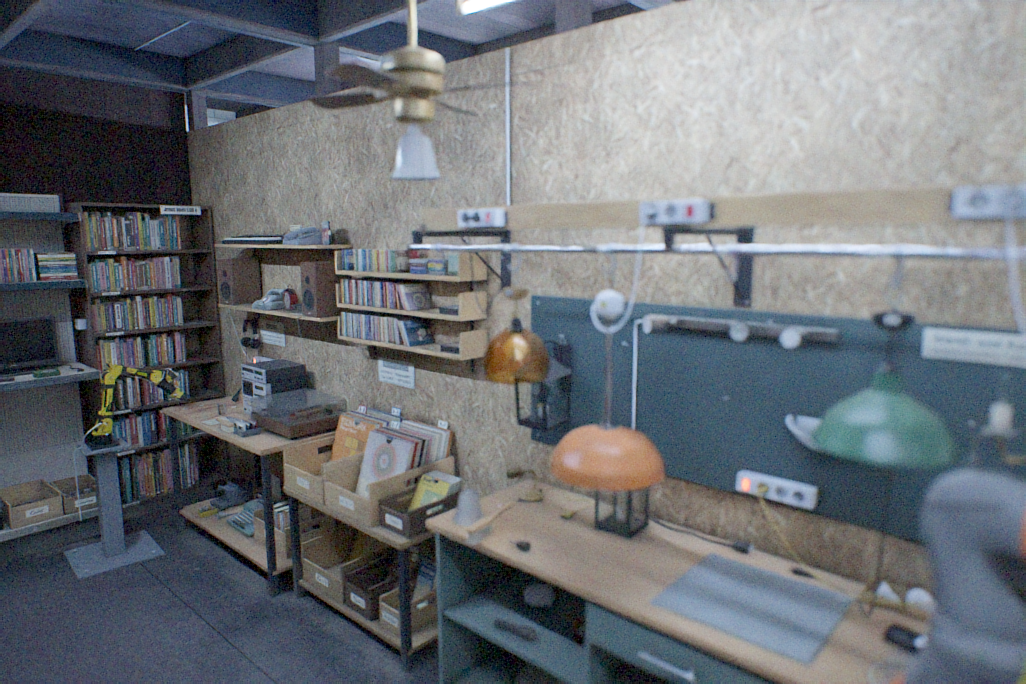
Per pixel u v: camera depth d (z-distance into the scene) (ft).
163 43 14.211
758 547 7.383
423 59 6.401
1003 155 5.533
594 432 6.524
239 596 11.436
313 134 12.329
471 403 10.270
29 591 11.626
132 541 13.439
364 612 10.189
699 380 7.563
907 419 4.586
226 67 14.094
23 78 13.534
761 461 7.180
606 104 8.040
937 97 5.794
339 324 11.526
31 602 11.274
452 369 10.476
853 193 5.024
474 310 9.602
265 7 11.001
